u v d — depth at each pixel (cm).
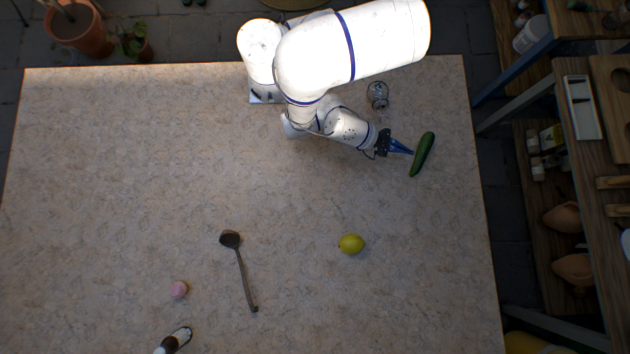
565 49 212.3
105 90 129.9
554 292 183.2
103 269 114.9
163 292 113.2
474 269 114.4
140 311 111.8
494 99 215.7
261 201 120.0
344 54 50.1
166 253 116.0
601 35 140.6
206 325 110.8
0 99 228.0
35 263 115.5
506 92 210.8
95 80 130.9
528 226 207.6
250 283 113.7
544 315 164.7
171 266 115.1
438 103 128.1
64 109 128.2
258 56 99.7
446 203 119.5
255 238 117.1
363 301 112.3
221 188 121.1
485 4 243.4
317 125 108.7
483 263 114.9
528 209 193.4
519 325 191.2
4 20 242.2
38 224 118.4
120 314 111.7
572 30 140.7
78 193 120.9
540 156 200.4
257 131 125.9
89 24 209.1
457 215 118.6
